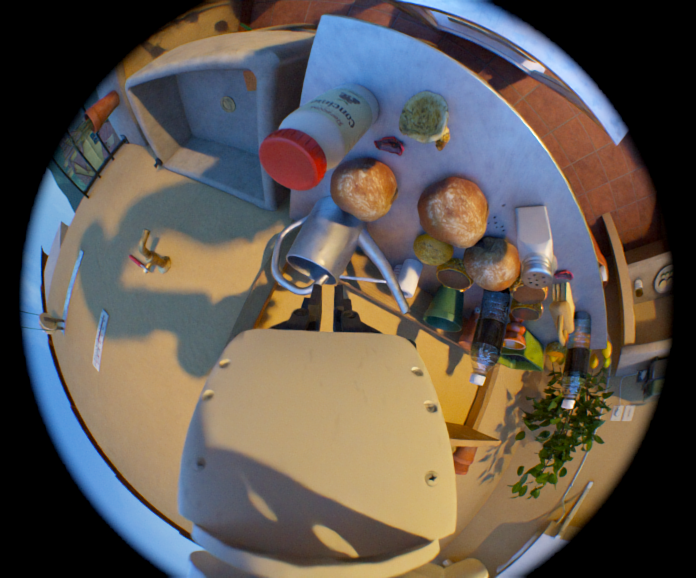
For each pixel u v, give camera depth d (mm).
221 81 219
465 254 287
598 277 143
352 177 226
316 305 140
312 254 309
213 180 440
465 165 174
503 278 240
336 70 117
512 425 714
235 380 66
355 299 553
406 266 420
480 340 314
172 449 333
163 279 407
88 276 285
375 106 144
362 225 356
